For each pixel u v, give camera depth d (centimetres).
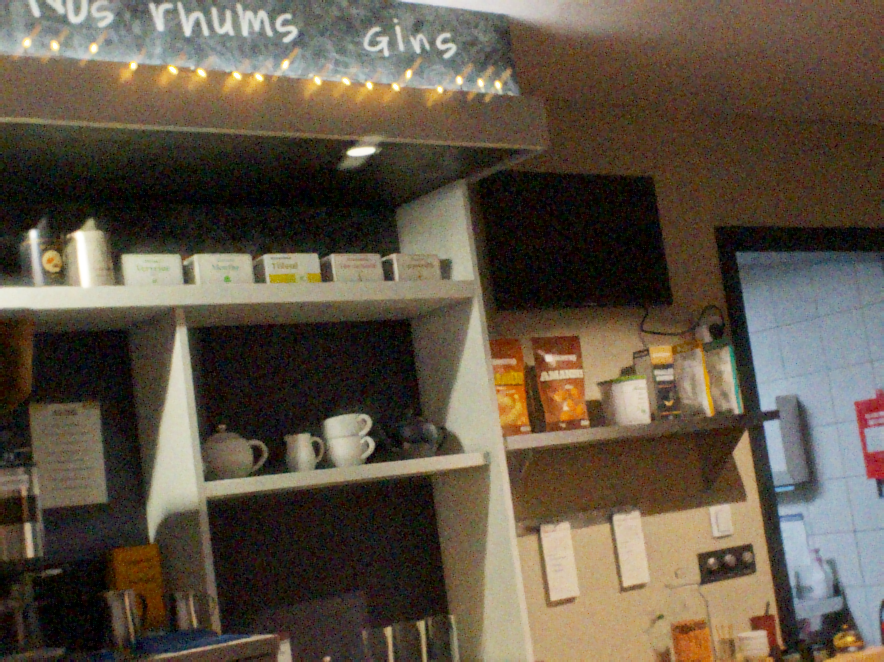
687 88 397.7
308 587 316.2
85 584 282.0
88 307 268.8
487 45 310.9
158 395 290.4
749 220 426.6
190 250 314.3
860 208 459.5
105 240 278.6
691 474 392.9
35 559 227.1
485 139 295.7
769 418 383.0
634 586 373.2
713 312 410.0
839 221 451.9
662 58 366.1
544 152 382.6
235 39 273.1
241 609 305.8
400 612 329.1
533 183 370.6
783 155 441.6
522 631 314.8
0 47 244.9
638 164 403.0
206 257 292.7
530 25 326.4
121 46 258.5
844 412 524.9
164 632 273.6
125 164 277.2
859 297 517.6
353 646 320.2
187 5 268.3
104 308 272.3
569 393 355.5
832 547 531.7
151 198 306.8
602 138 396.5
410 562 333.2
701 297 408.2
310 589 316.4
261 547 311.3
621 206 388.0
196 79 257.8
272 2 279.7
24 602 235.6
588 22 329.9
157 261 286.1
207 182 299.8
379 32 294.0
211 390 311.1
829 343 529.3
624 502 376.5
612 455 377.1
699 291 408.2
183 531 283.3
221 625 302.4
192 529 279.9
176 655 236.9
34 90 239.1
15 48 246.5
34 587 242.5
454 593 335.0
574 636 358.4
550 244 370.2
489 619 324.4
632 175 400.8
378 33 293.8
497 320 362.5
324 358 329.6
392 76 293.9
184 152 274.6
